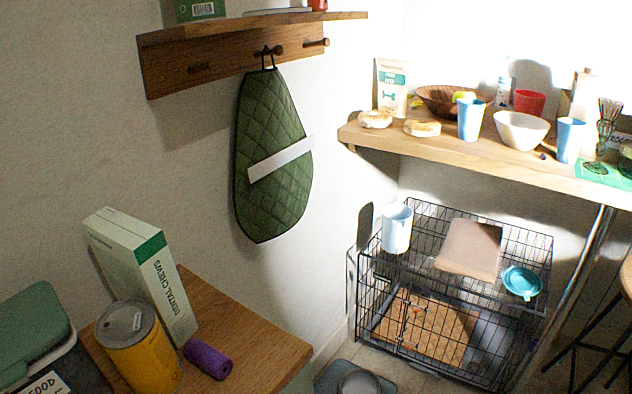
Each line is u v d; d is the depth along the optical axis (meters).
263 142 0.632
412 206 1.453
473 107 0.747
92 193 0.437
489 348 1.206
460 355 1.176
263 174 0.639
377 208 1.317
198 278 0.537
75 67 0.372
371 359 1.259
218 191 0.644
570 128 0.616
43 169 0.368
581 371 0.998
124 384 0.353
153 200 0.529
